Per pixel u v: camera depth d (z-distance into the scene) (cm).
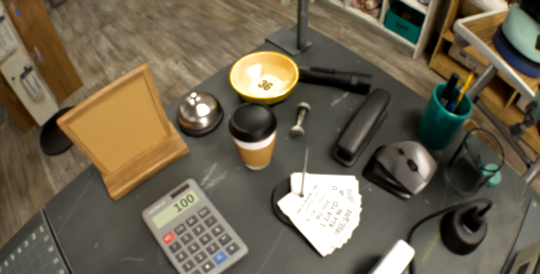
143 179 48.8
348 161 49.6
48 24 147.1
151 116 45.2
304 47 64.9
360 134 47.7
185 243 42.0
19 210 141.6
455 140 52.6
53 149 163.8
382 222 44.8
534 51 50.9
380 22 204.3
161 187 48.9
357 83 56.8
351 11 217.6
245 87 59.3
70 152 164.7
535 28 48.9
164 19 236.2
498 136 164.1
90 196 47.9
